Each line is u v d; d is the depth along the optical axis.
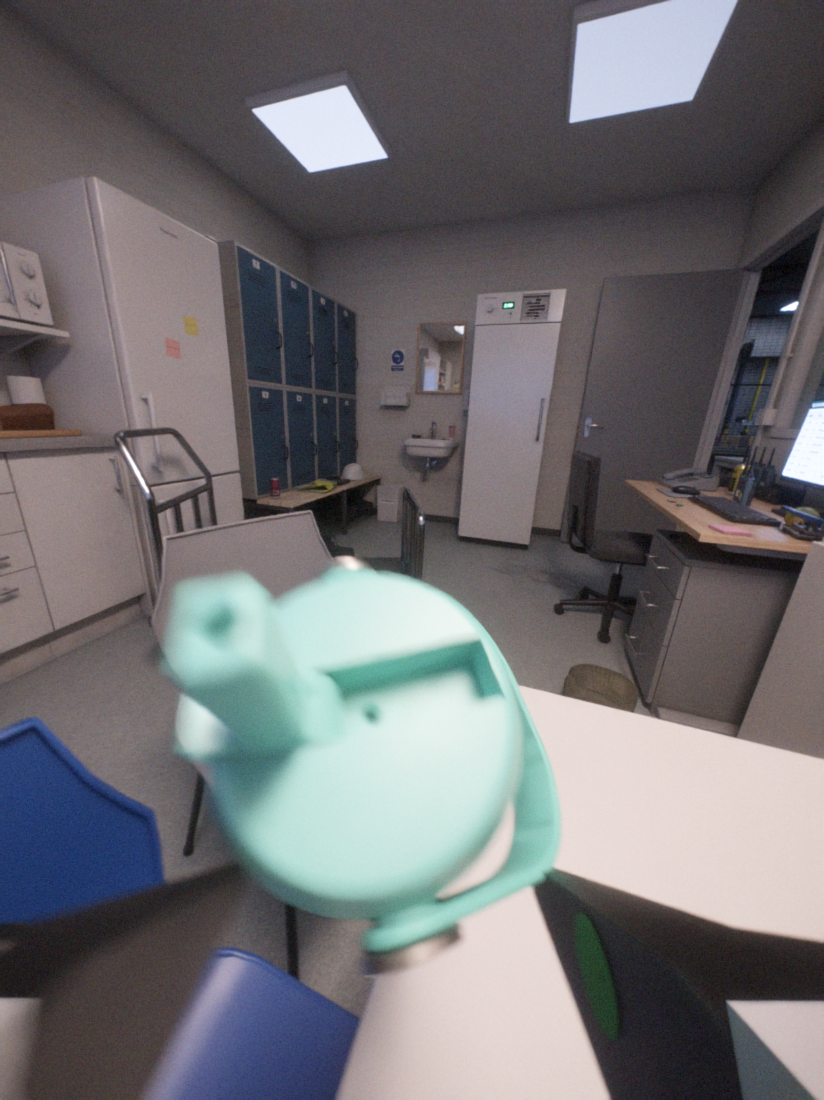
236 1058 0.350
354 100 1.932
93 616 1.741
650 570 1.588
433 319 3.451
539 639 1.893
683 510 1.450
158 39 1.696
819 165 1.922
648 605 1.437
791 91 1.837
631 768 0.350
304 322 2.924
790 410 1.919
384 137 2.228
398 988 0.210
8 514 1.359
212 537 0.789
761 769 0.354
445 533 3.587
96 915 0.057
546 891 0.080
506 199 2.820
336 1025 0.364
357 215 3.124
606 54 1.641
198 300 1.879
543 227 2.999
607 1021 0.056
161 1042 0.058
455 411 3.612
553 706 0.422
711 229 2.685
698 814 0.310
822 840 0.294
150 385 1.710
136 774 1.119
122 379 1.632
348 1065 0.185
